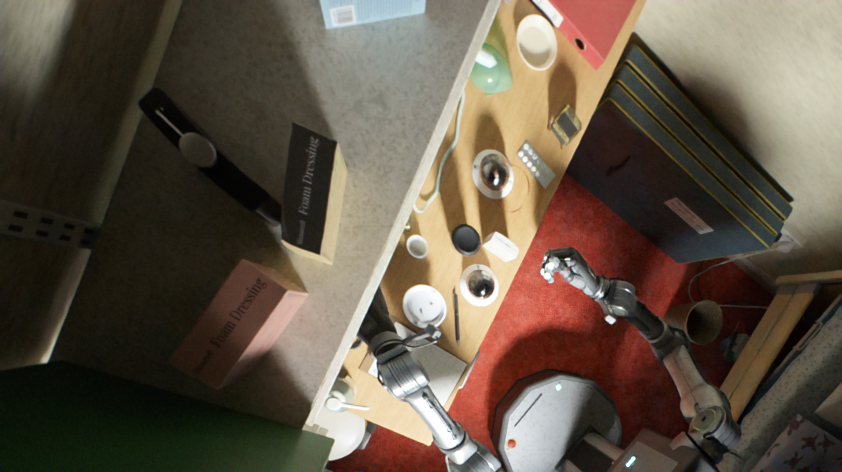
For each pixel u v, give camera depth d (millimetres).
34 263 453
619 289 1292
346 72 513
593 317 2257
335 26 497
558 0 1079
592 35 1120
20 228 400
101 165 478
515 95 1149
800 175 1624
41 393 423
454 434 1092
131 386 517
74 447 361
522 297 2122
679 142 1545
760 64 1312
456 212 1181
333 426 1650
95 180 480
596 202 2101
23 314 470
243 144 504
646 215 1995
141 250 505
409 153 550
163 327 529
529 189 1218
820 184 1617
